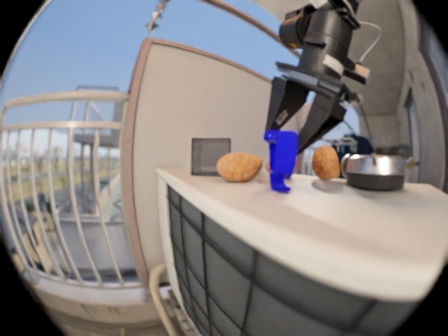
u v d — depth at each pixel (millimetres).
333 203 112
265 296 84
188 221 201
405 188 109
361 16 626
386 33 595
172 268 354
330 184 206
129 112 445
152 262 487
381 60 1115
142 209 485
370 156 138
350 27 93
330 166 229
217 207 128
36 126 215
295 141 155
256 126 799
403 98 1459
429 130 543
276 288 78
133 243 444
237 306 111
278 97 188
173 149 556
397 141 2634
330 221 77
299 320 54
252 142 784
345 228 64
